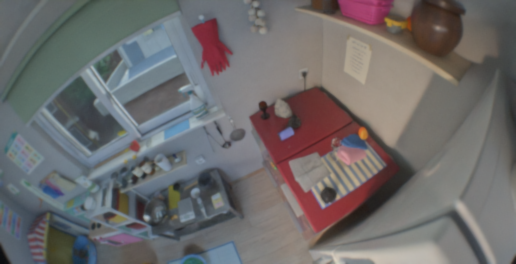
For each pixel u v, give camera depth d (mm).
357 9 560
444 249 71
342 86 1211
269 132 1154
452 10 224
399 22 434
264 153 1334
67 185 882
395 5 527
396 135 857
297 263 1252
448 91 455
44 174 729
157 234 1216
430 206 153
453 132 474
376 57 794
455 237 72
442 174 221
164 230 1233
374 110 981
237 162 1722
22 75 345
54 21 352
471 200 83
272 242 1441
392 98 800
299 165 939
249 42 984
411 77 628
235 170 1804
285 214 1622
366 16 543
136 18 613
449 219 89
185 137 1243
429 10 287
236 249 1433
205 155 1462
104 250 1385
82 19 462
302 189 851
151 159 1228
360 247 263
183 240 1540
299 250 1338
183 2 685
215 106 1252
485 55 238
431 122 589
